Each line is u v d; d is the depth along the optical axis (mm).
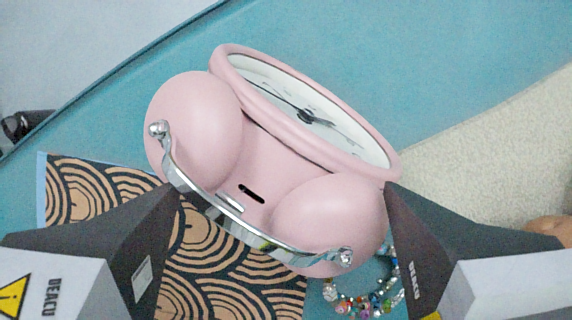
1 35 983
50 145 280
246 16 251
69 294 62
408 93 251
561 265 70
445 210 104
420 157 248
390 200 127
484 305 66
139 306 89
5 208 296
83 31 960
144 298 93
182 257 278
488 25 237
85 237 82
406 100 252
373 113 255
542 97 233
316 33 249
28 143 300
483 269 71
